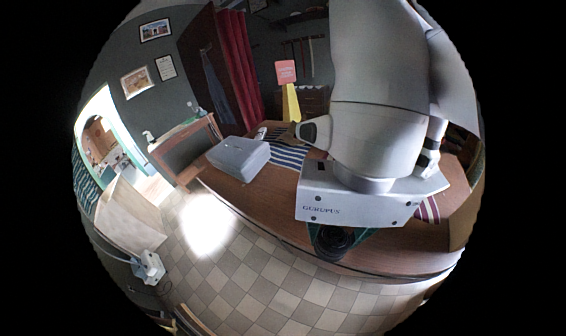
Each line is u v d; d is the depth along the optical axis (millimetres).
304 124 129
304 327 330
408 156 53
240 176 378
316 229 154
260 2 1044
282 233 262
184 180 1548
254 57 1847
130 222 606
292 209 308
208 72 1130
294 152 498
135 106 921
